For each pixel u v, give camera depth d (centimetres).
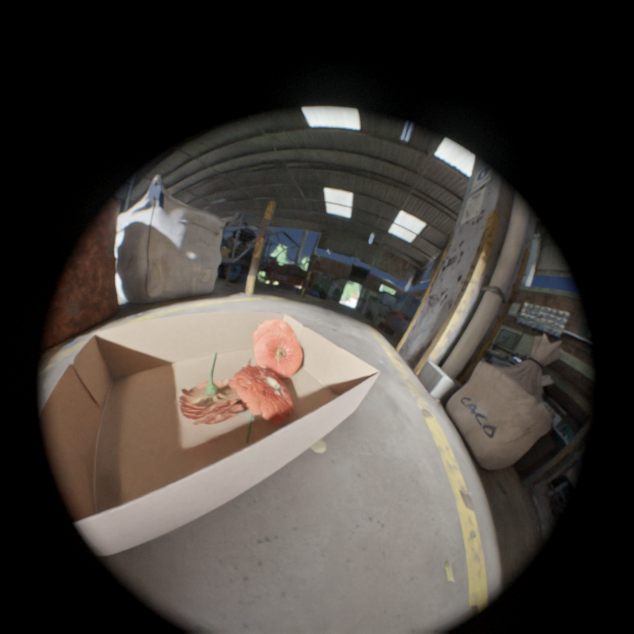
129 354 13.0
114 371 11.2
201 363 24.8
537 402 11.2
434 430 33.4
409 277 1031.2
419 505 15.0
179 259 42.6
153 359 17.6
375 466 19.9
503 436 20.1
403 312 197.1
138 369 15.6
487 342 46.2
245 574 5.4
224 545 6.9
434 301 65.7
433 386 54.1
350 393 16.1
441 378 50.2
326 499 14.2
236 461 7.0
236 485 9.3
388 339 156.5
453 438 33.5
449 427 38.3
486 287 30.7
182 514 5.6
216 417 15.1
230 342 30.1
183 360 23.3
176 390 17.7
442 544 9.2
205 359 26.2
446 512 13.8
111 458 5.5
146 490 6.5
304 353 34.5
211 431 15.7
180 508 5.1
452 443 31.1
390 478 18.5
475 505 14.5
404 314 198.8
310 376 34.1
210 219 41.3
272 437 8.5
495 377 27.3
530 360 16.8
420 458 23.5
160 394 15.6
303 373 34.2
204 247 53.8
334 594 5.1
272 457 11.0
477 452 27.8
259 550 7.8
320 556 8.6
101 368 7.9
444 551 8.1
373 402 34.5
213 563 5.1
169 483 8.6
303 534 10.3
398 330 181.0
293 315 84.3
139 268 27.1
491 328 41.8
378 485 17.2
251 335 33.3
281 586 5.3
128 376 13.9
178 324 18.6
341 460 19.3
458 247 39.6
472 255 30.8
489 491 17.6
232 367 27.3
